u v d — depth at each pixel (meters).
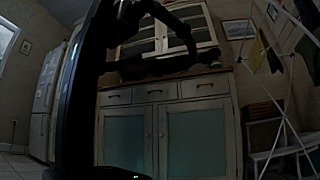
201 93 0.928
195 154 0.826
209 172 0.756
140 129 1.006
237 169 0.691
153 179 0.853
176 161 0.850
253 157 0.706
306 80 0.806
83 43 0.512
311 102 0.750
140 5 0.720
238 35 1.436
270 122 1.060
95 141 1.097
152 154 0.910
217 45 1.199
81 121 0.447
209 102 0.894
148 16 1.619
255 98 1.185
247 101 1.208
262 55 0.597
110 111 1.135
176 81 1.017
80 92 0.469
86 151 0.431
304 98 0.853
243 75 1.295
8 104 1.267
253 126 1.117
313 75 0.497
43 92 1.402
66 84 0.506
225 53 1.434
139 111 1.045
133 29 0.748
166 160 0.866
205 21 1.464
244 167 0.920
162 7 0.743
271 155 0.612
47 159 1.121
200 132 0.861
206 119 0.874
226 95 0.868
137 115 1.043
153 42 1.541
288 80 1.088
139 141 0.979
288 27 0.928
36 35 1.768
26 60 1.606
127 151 0.984
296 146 0.630
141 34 1.702
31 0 1.542
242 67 1.322
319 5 0.450
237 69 1.336
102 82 1.395
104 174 0.552
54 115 1.253
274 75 1.166
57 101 1.296
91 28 0.553
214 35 1.233
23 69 1.554
